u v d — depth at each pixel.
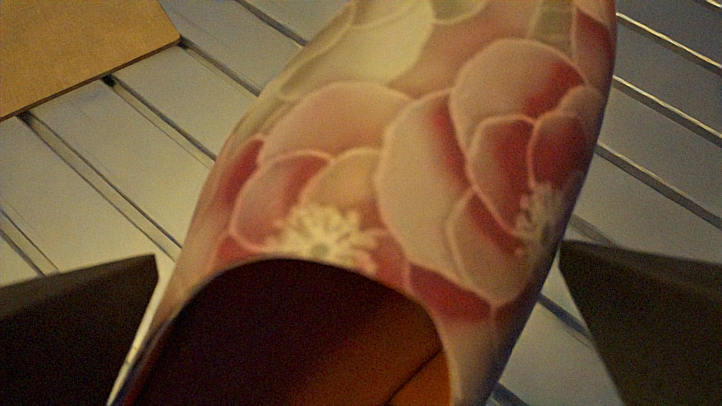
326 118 0.094
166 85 0.400
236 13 0.433
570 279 0.101
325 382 0.134
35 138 0.380
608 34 0.115
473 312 0.086
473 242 0.088
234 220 0.090
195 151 0.388
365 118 0.093
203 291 0.129
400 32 0.101
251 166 0.095
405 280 0.082
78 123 0.385
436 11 0.103
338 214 0.085
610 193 0.356
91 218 0.351
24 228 0.348
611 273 0.084
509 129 0.097
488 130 0.095
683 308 0.066
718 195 0.354
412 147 0.091
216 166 0.108
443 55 0.099
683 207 0.352
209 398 0.127
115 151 0.374
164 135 0.380
